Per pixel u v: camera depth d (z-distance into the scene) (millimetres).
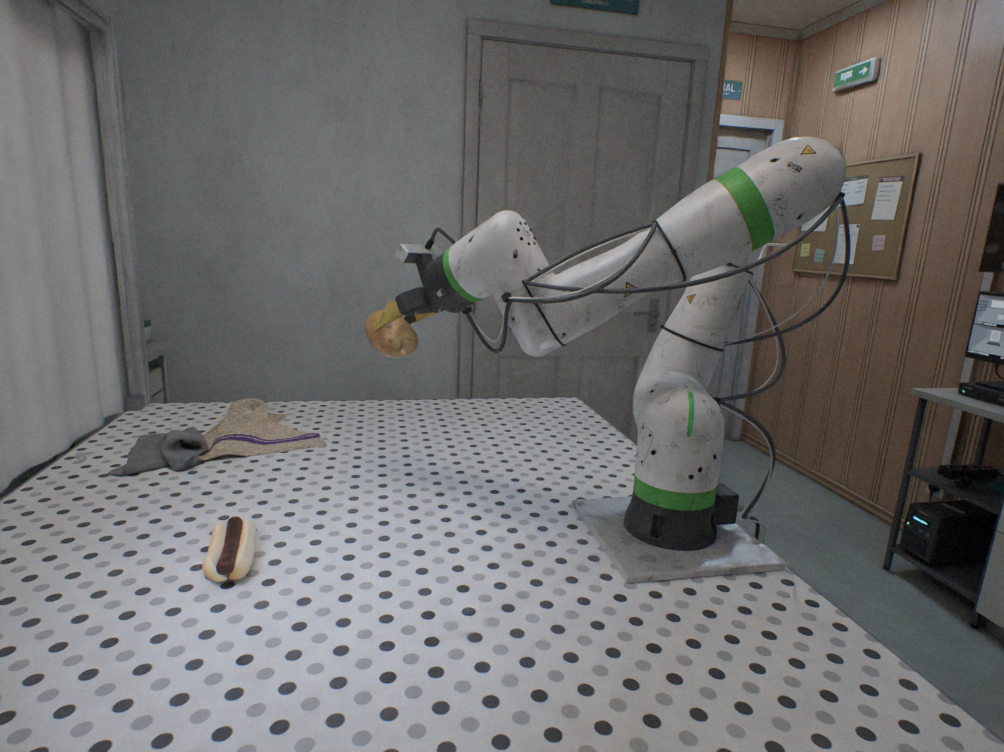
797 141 840
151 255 2239
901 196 2910
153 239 2228
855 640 769
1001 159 2443
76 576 835
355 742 582
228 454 1314
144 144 2149
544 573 896
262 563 890
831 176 820
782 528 2897
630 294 911
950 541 2358
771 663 720
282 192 2275
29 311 1174
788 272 3752
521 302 900
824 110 3434
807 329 3586
